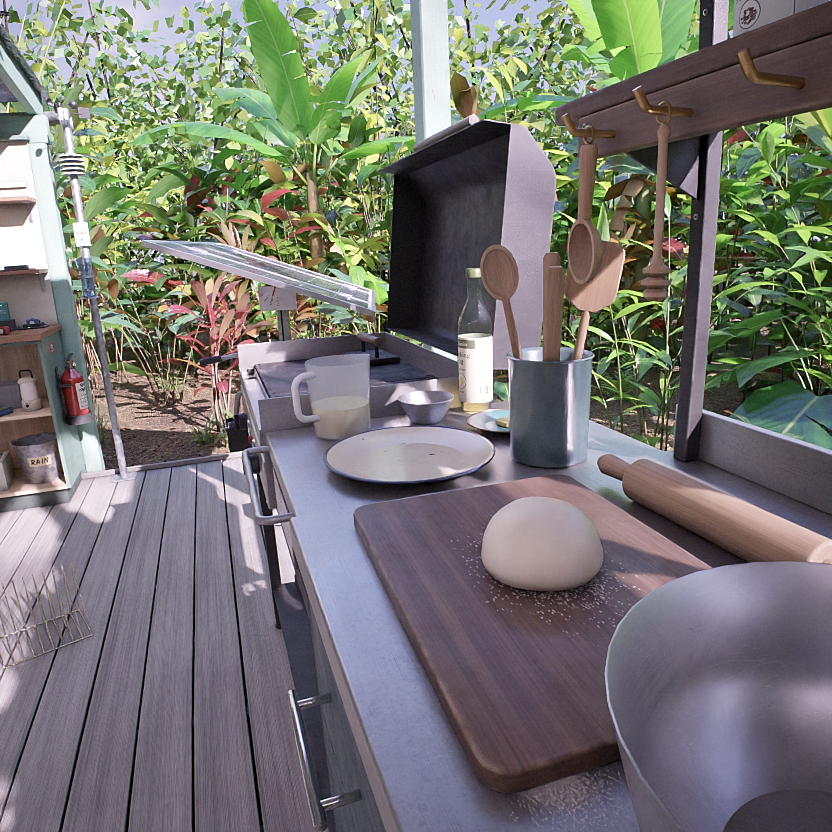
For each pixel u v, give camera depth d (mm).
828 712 335
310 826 1275
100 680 1754
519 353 871
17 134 2939
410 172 1733
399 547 593
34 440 3194
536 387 830
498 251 844
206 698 1675
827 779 320
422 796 337
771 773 325
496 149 1261
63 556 2522
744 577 350
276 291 2587
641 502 684
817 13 385
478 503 687
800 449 680
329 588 558
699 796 306
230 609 2108
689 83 502
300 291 2160
